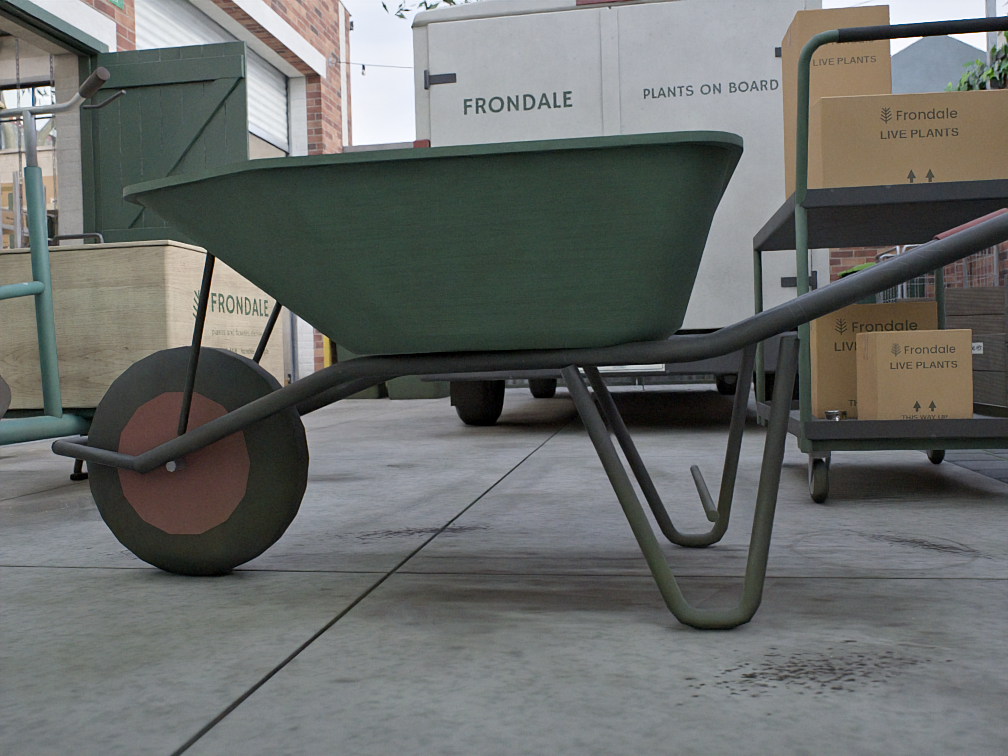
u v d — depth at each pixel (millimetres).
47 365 2224
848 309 2286
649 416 4810
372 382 1512
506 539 1665
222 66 4610
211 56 4640
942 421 1842
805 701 855
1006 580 1268
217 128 4644
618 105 3624
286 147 8073
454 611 1199
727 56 3556
